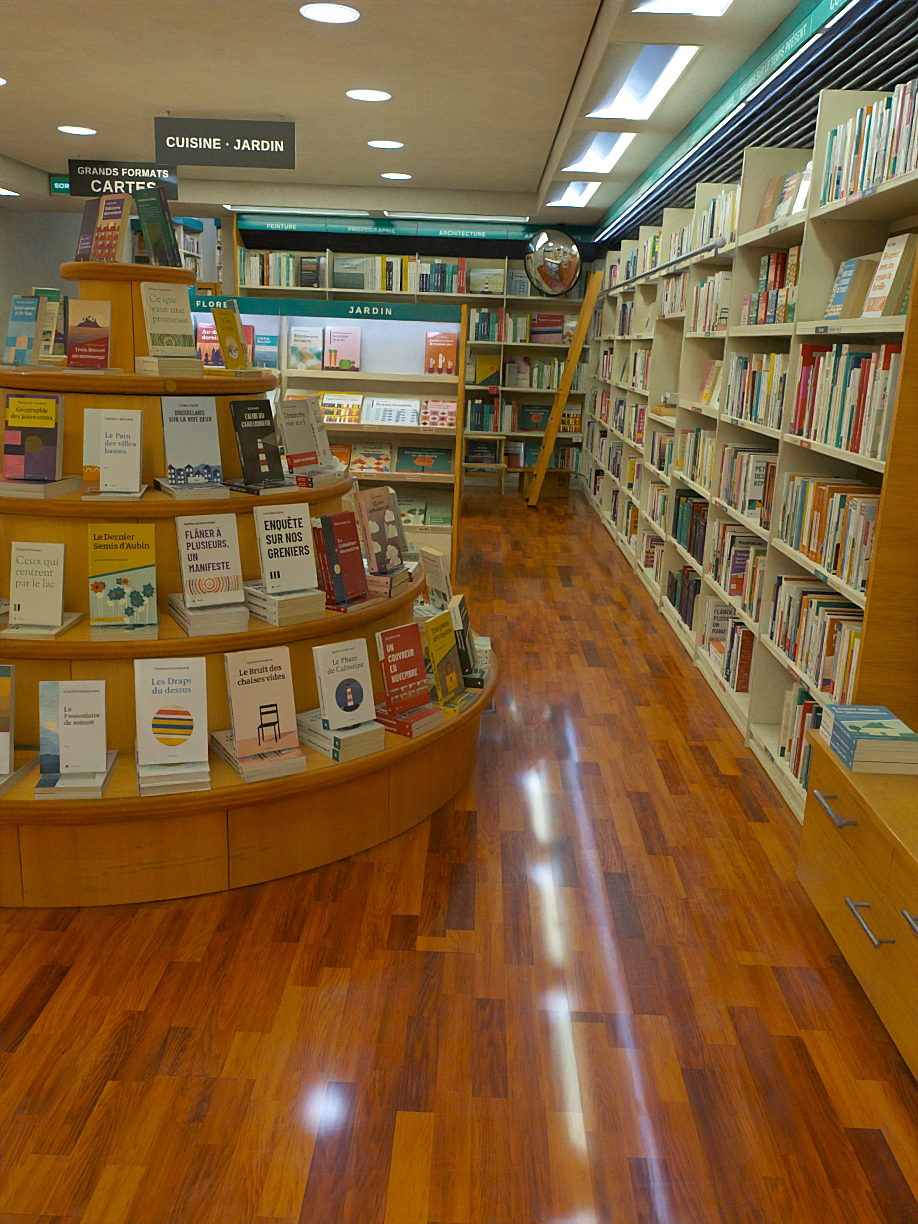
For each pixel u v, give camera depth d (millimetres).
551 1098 1827
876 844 2037
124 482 2608
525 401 9718
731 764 3341
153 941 2247
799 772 2988
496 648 4506
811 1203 1623
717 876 2624
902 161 2434
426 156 6937
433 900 2457
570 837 2800
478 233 9000
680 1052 1960
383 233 9016
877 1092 1875
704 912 2453
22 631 2424
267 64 4735
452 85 4984
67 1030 1952
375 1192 1610
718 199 4405
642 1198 1620
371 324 5684
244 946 2242
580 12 3818
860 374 2631
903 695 2470
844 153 2843
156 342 2780
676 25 3333
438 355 5665
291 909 2394
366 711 2597
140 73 4997
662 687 4076
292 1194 1600
